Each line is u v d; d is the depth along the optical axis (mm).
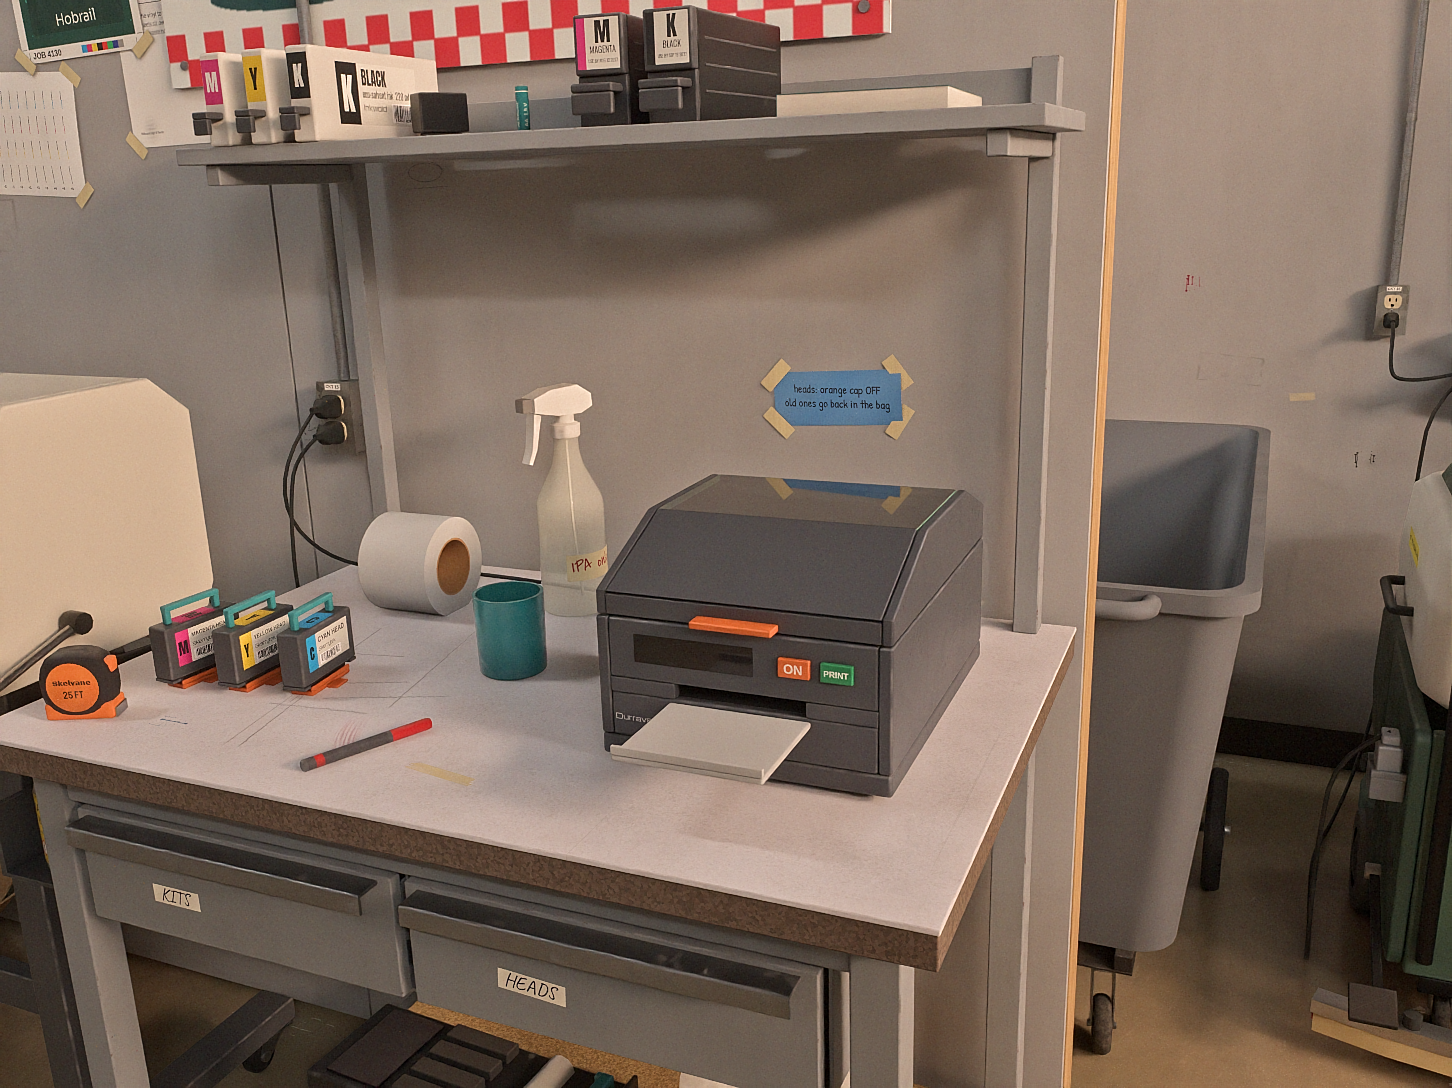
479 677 1461
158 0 1875
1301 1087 2052
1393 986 2295
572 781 1199
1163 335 3025
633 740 1112
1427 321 2800
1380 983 2040
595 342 1736
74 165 2023
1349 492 2953
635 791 1175
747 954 1077
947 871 1023
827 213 1561
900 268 1543
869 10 1466
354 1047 1755
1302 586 3048
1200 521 2863
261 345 1970
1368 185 2777
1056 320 1486
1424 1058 2017
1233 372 2985
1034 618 1532
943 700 1289
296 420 1982
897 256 1541
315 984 2309
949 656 1299
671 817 1125
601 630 1202
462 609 1700
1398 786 2021
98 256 2057
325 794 1190
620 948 1100
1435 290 2778
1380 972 2056
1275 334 2928
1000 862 1613
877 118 1200
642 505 1774
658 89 1280
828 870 1030
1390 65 2704
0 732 1354
